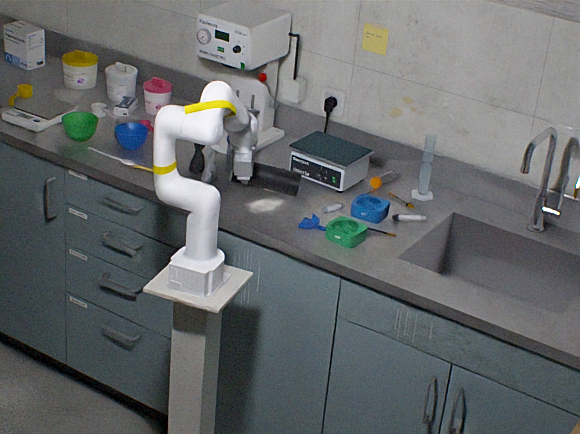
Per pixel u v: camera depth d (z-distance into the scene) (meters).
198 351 2.970
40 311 3.752
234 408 3.388
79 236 3.507
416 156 3.425
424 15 3.262
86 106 3.754
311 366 3.150
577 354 2.648
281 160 3.494
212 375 3.067
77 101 3.787
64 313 3.685
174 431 3.123
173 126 2.708
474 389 2.861
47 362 3.941
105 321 3.563
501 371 2.795
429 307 2.830
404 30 3.316
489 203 3.339
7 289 3.811
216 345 3.037
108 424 3.672
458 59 3.250
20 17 4.205
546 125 3.169
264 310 3.175
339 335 3.051
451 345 2.853
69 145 3.466
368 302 2.955
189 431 3.101
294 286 3.080
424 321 2.874
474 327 2.774
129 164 3.348
